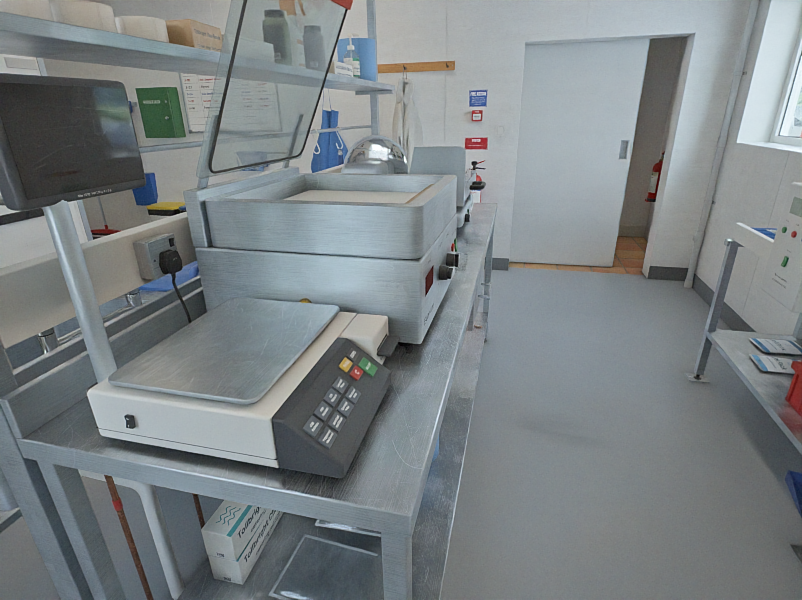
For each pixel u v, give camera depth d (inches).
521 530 64.53
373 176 53.79
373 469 27.28
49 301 32.50
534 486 72.03
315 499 25.49
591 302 139.86
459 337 43.01
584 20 135.13
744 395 93.33
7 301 29.75
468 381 84.69
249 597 47.49
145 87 178.12
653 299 141.02
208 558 51.79
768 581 56.71
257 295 42.20
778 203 104.04
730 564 58.96
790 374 78.75
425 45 148.20
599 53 144.96
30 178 23.88
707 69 132.17
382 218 36.14
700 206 145.82
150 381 27.94
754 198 114.77
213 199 40.30
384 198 49.08
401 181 53.13
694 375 100.34
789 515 65.78
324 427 26.64
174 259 40.66
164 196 194.75
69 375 33.51
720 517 65.76
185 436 27.71
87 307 27.94
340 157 93.67
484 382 99.95
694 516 66.04
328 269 39.17
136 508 69.57
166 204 188.75
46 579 59.01
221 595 47.74
